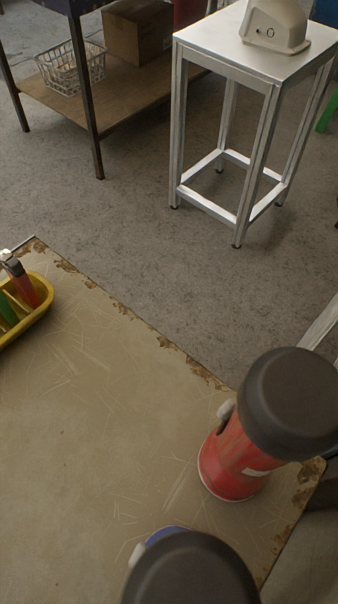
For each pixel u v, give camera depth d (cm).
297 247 163.3
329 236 167.4
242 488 27.3
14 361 37.8
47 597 27.9
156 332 40.2
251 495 30.8
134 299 145.9
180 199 170.4
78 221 167.5
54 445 33.6
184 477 32.5
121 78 190.2
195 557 12.8
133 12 186.6
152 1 194.4
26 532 30.0
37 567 28.8
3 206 171.2
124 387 36.7
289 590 40.3
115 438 34.1
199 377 37.6
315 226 170.5
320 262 159.1
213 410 35.8
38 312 38.1
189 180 167.1
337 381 16.4
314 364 16.8
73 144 197.8
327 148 202.9
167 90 185.4
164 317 142.0
